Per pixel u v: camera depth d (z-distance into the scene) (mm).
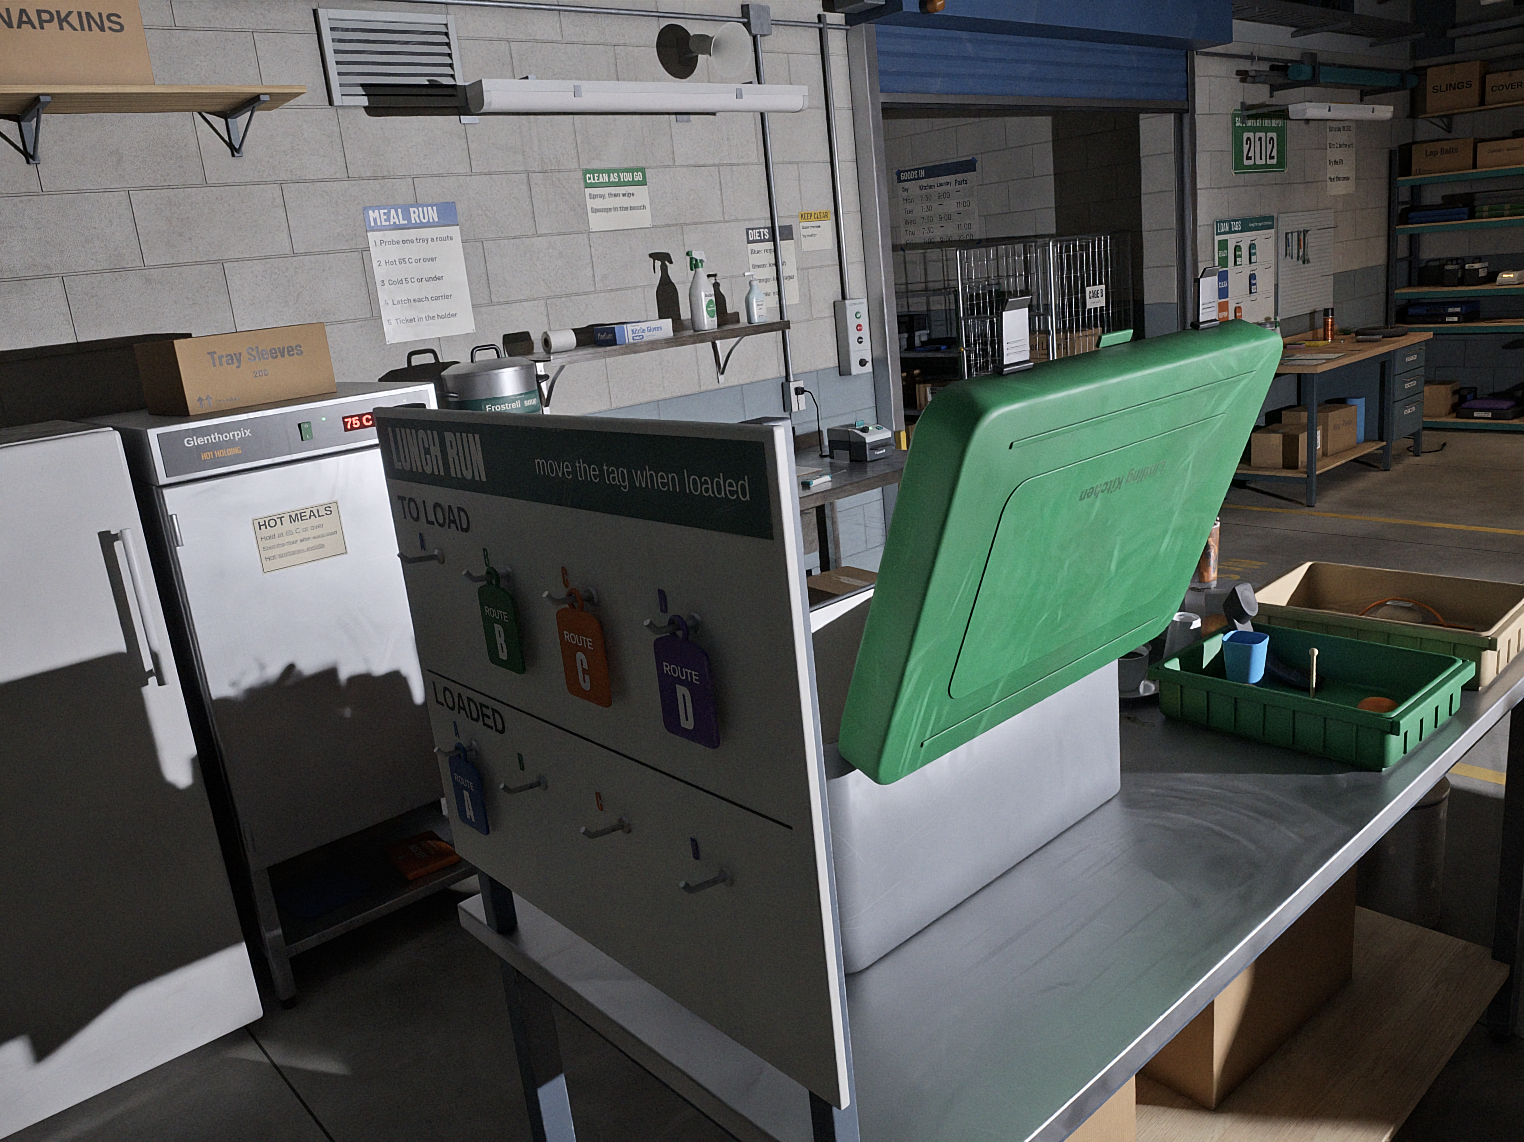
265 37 3108
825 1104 962
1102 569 1257
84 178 2870
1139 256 6871
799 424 4594
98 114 2871
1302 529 6024
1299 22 6651
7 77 2526
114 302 2952
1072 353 6760
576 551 1024
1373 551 5511
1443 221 7853
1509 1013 2200
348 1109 2410
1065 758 1502
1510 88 7461
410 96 3375
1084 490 1130
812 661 874
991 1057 1116
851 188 4619
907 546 1020
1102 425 1093
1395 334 7142
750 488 817
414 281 3476
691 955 1046
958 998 1210
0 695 2255
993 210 7571
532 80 3164
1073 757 1515
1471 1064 2186
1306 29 7131
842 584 4325
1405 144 8145
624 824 1073
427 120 3439
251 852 2602
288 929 2843
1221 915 1303
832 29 4447
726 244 4241
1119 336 1150
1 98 2529
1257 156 6745
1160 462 1224
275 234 3195
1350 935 2159
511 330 3712
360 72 3286
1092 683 1525
